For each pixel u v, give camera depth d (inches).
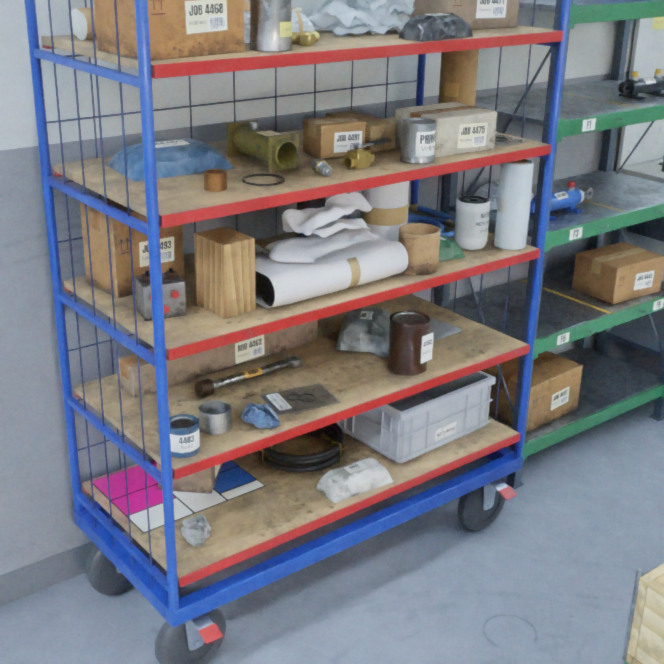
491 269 106.57
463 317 122.87
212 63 77.35
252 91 109.33
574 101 128.90
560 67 103.20
